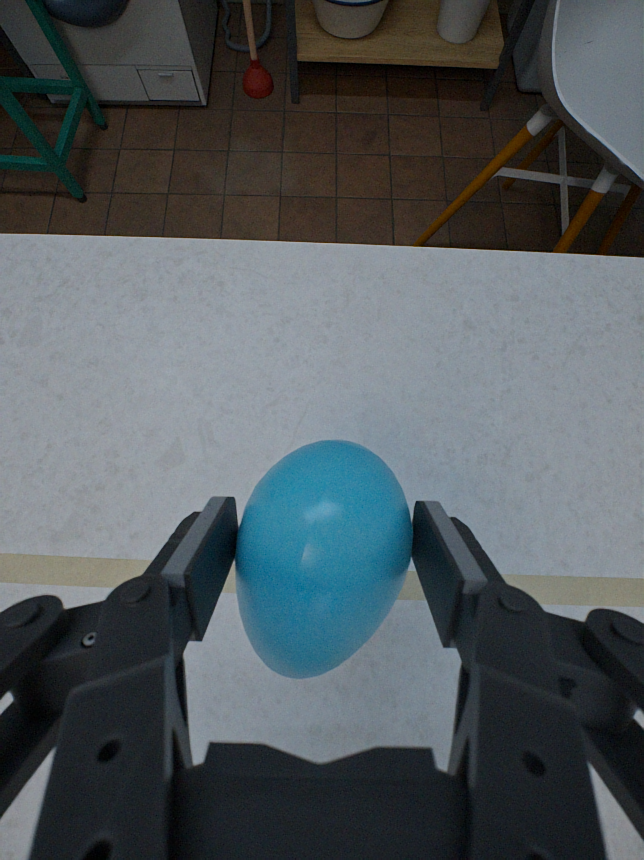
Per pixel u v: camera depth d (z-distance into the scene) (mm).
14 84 1078
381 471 100
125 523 236
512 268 285
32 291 271
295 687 217
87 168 1171
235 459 247
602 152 604
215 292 274
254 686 217
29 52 1058
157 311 270
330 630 85
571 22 675
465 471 248
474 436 254
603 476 250
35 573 227
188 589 73
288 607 84
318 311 272
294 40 1070
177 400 255
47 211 1132
